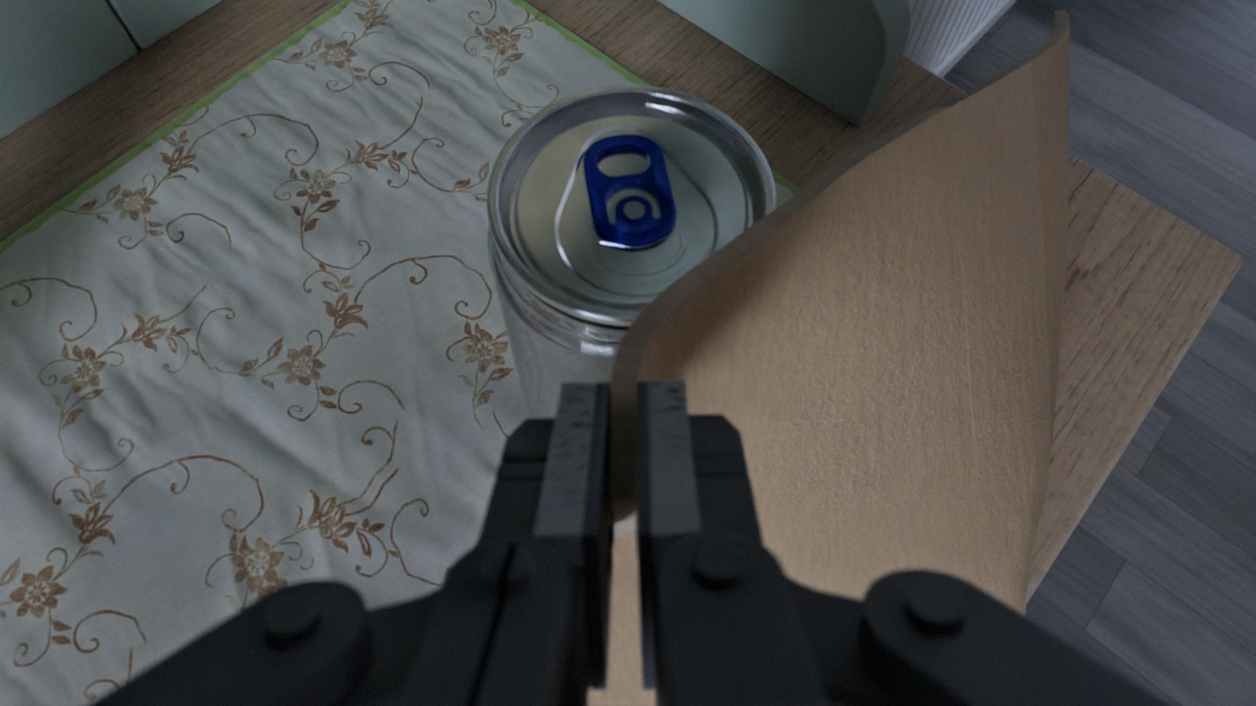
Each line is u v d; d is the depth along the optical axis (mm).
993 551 230
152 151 358
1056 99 236
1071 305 330
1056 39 239
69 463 293
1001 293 215
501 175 157
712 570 75
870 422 196
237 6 400
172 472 292
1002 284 214
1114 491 1203
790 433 182
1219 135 1514
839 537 205
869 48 334
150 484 290
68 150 358
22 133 362
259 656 70
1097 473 298
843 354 180
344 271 331
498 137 364
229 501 287
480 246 337
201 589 274
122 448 296
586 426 105
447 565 279
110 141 361
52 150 358
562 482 93
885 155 167
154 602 272
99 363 311
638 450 99
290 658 69
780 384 172
